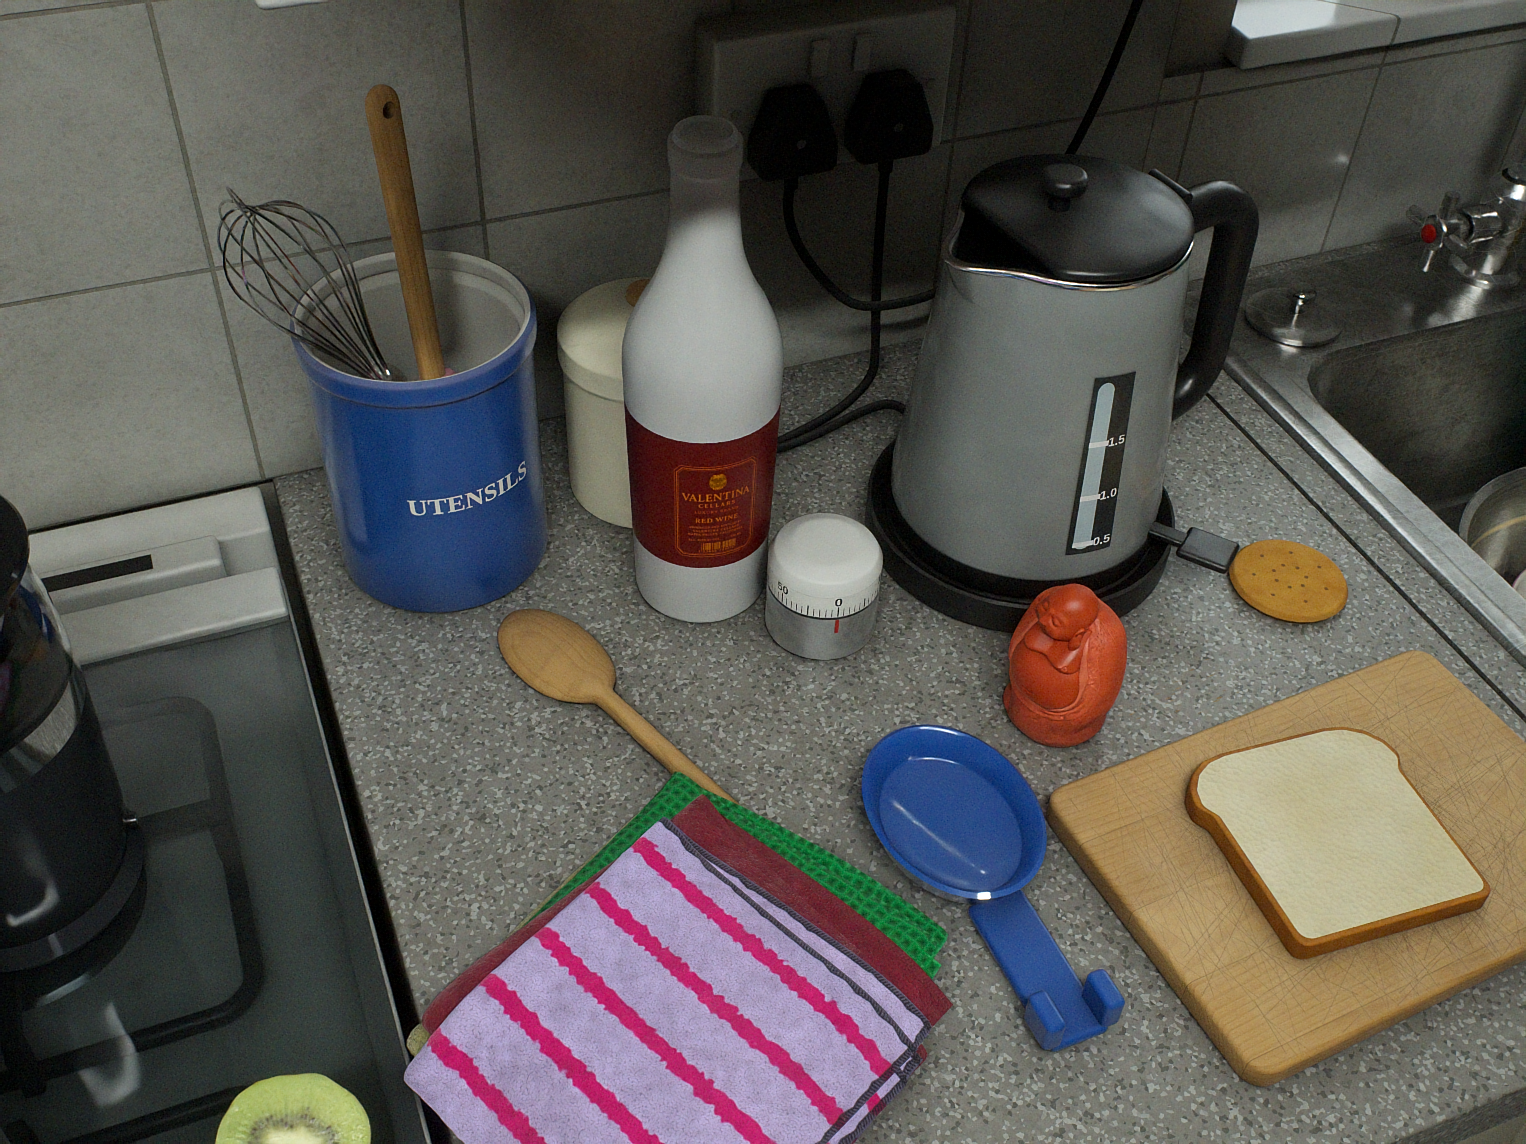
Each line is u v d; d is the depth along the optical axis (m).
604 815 0.778
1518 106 1.155
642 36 0.855
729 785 0.794
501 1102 0.641
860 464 0.982
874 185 0.980
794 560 0.828
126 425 0.892
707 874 0.714
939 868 0.755
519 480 0.844
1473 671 0.869
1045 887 0.755
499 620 0.873
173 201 0.816
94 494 0.914
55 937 0.703
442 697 0.831
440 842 0.763
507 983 0.663
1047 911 0.745
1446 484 1.225
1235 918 0.727
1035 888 0.755
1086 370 0.782
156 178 0.805
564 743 0.811
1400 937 0.722
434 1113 0.890
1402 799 0.764
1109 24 0.967
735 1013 0.661
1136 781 0.784
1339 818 0.755
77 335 0.845
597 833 0.770
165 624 0.857
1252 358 1.074
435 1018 0.667
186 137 0.797
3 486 0.888
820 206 0.975
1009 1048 0.693
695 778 0.781
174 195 0.814
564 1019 0.656
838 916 0.711
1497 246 1.130
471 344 0.881
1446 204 1.098
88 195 0.797
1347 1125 0.671
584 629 0.866
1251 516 0.958
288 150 0.822
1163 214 0.785
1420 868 0.735
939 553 0.878
